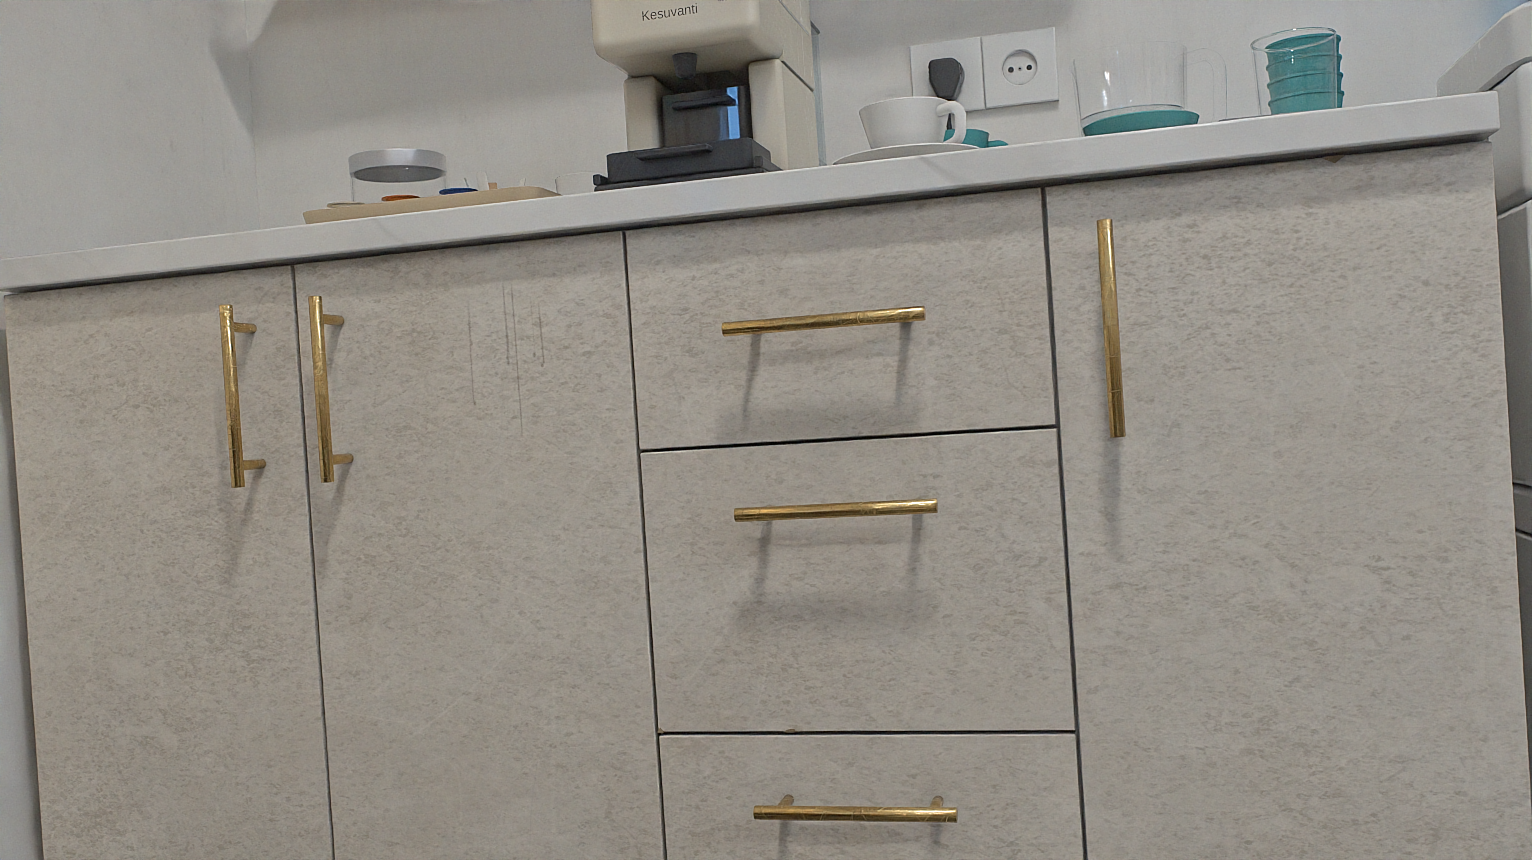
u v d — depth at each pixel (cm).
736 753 116.6
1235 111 151.3
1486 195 100.7
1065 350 108.7
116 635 132.4
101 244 154.1
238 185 179.2
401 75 177.3
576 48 171.0
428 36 176.1
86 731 133.6
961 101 158.0
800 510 110.1
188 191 169.3
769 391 115.0
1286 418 104.6
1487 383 101.0
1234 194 105.2
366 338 124.6
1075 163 106.2
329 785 127.4
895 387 112.3
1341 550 103.9
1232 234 105.3
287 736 127.8
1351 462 103.6
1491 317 100.8
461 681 123.1
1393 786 103.4
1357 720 103.9
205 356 129.0
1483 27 144.8
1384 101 147.4
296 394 126.6
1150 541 107.5
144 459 131.0
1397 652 103.1
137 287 130.7
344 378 125.3
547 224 117.6
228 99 178.2
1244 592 105.8
